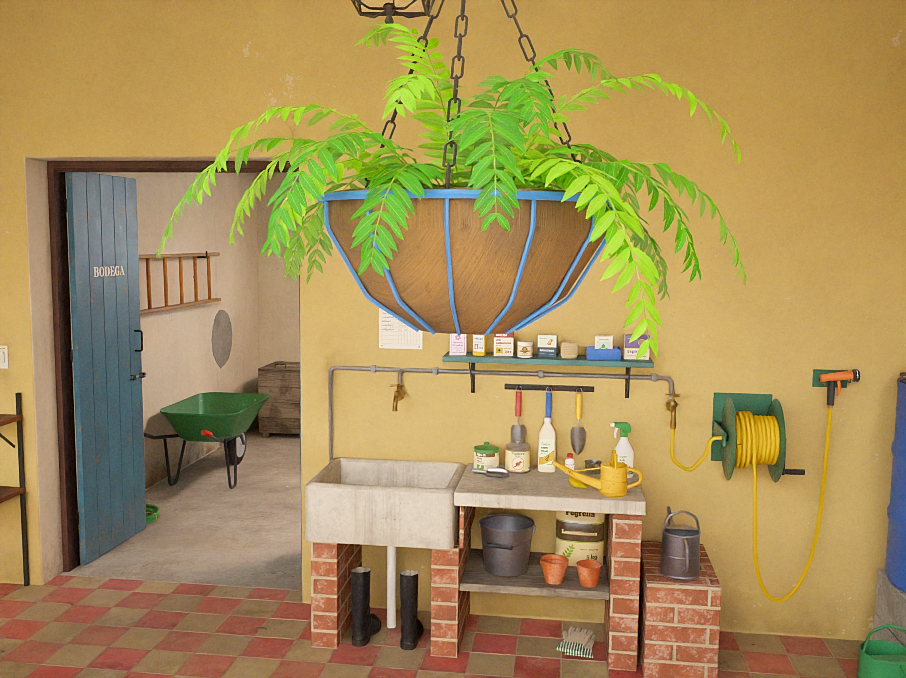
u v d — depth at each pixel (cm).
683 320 405.1
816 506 406.4
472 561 412.2
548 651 395.6
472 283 78.4
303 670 375.6
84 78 429.9
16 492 450.2
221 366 769.2
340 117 415.5
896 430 368.5
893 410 397.3
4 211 443.1
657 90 395.4
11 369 452.2
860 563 406.7
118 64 426.9
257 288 853.4
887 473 400.6
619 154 400.6
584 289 409.4
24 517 457.4
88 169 454.8
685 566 361.8
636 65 395.4
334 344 428.2
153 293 641.8
